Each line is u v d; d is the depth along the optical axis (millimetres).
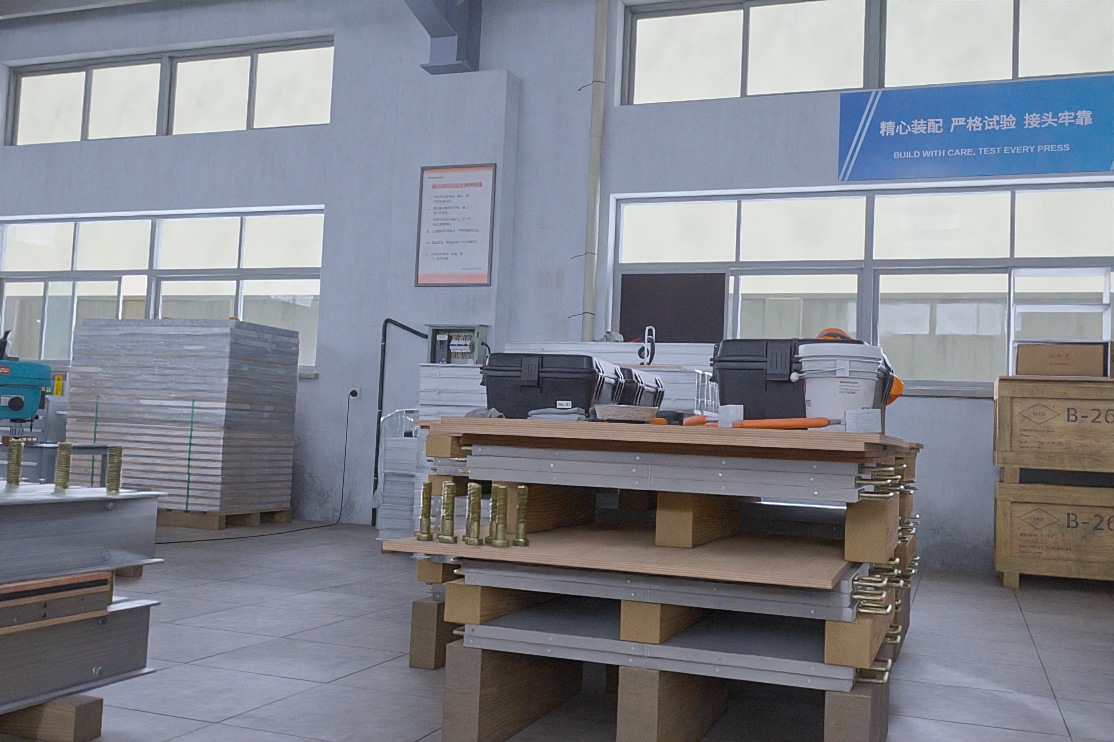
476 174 7955
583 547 2448
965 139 7025
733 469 2296
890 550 2531
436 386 5763
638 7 8042
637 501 3227
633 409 2444
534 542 2511
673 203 7880
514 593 2663
